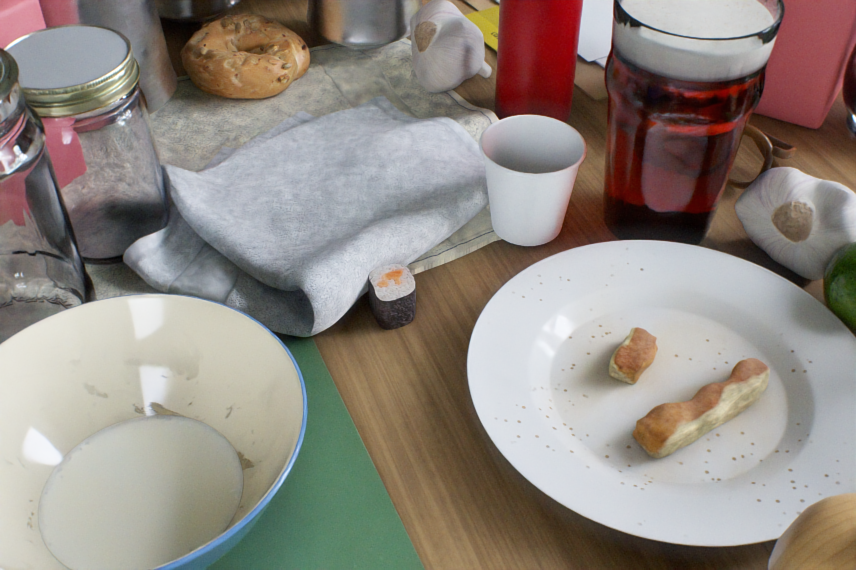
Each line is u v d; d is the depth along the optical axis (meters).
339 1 0.724
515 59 0.660
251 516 0.373
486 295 0.570
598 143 0.684
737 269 0.558
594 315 0.546
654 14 0.524
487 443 0.491
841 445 0.467
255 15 0.755
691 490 0.456
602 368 0.518
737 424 0.489
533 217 0.576
